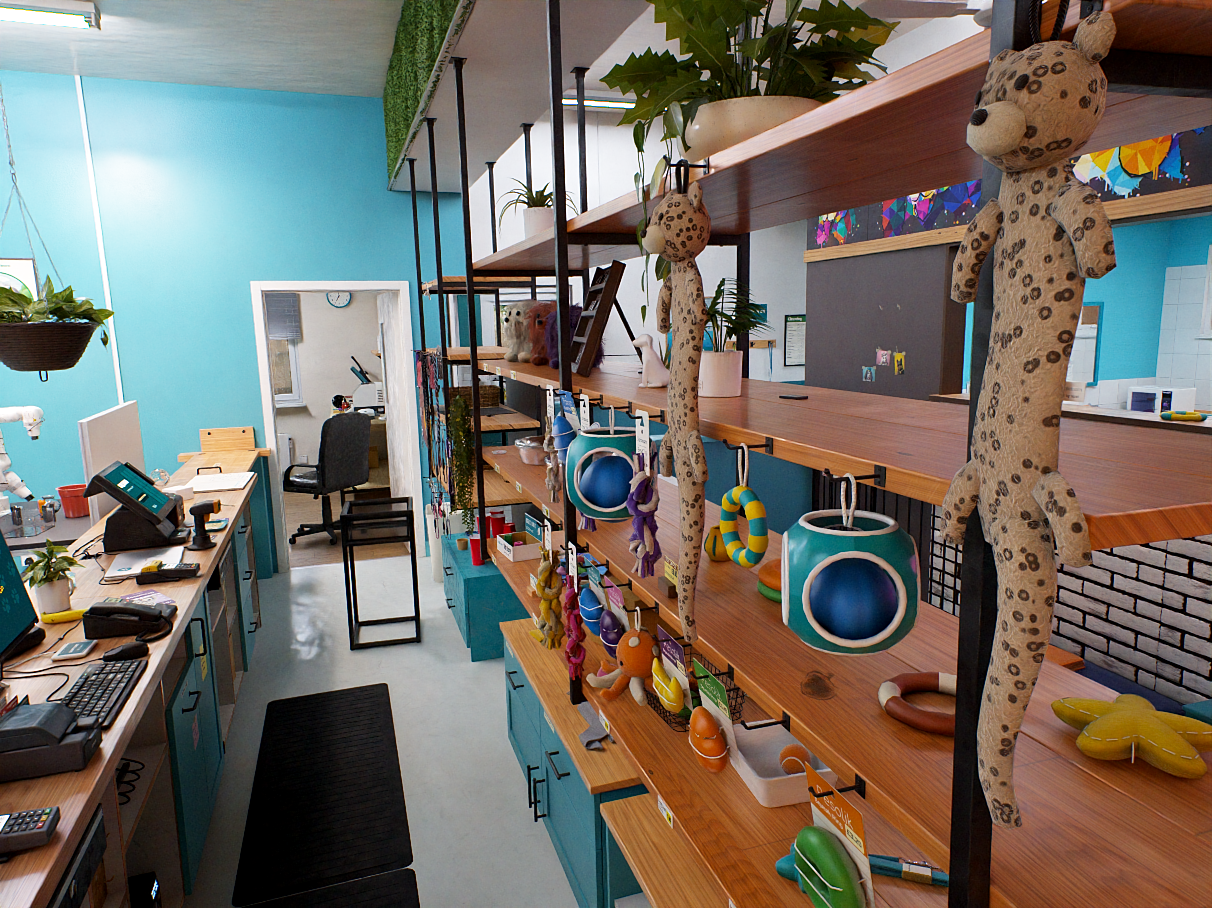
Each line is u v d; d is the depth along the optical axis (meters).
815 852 0.911
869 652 0.815
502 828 2.959
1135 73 0.661
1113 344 6.781
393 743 3.563
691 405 1.184
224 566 3.373
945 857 0.801
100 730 1.733
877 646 0.806
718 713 1.220
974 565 0.696
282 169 5.698
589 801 2.243
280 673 4.323
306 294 9.016
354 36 4.592
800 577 0.806
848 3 4.277
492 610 4.392
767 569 1.527
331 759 3.436
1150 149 3.423
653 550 1.410
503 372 2.736
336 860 2.796
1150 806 0.862
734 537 1.094
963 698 0.722
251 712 3.898
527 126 4.039
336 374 9.238
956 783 0.739
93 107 5.306
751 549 1.031
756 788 1.527
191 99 5.468
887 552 0.790
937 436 1.017
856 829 0.882
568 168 6.327
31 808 1.524
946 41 4.467
